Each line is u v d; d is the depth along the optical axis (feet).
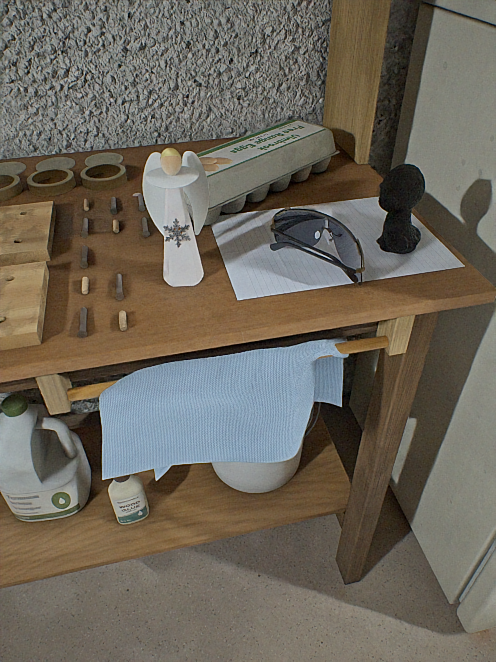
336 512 3.619
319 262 2.177
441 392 3.325
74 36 2.816
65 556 3.367
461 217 2.827
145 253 2.254
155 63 2.998
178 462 2.135
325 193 2.681
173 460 2.127
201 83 3.124
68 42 2.829
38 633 3.673
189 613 3.763
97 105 3.068
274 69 3.166
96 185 2.726
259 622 3.711
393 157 3.462
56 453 3.462
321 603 3.805
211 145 3.212
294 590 3.878
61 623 3.722
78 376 2.024
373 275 2.099
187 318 1.905
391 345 2.122
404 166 2.011
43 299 1.957
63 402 1.906
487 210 2.605
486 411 2.879
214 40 2.989
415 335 2.271
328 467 3.863
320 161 2.786
